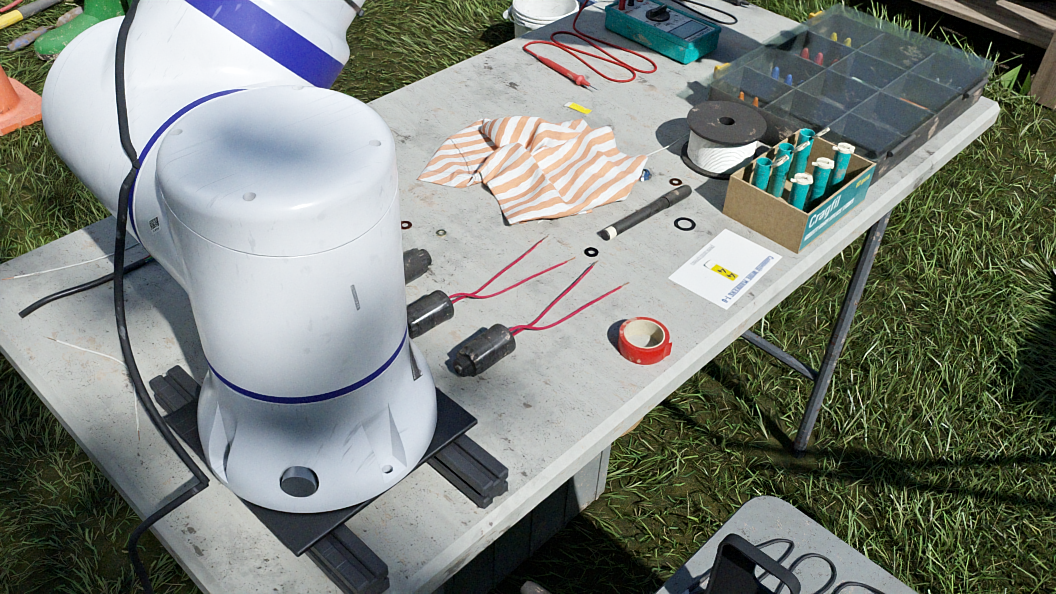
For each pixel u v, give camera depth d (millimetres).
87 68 736
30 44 2891
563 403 898
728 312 1001
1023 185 2517
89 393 885
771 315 2082
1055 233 2364
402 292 714
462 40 3009
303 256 604
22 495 1672
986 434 1864
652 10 1423
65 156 764
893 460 1796
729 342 1005
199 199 584
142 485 810
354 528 786
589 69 1381
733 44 1456
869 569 992
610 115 1288
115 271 693
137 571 758
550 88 1336
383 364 714
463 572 1453
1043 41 2778
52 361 914
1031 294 2175
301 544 727
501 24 3095
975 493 1740
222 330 656
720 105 1210
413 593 754
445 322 974
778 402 1907
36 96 2634
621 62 1395
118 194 698
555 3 2884
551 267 1041
